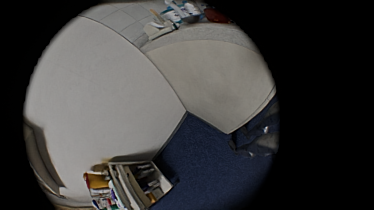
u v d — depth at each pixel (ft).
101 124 1.188
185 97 1.757
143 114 1.683
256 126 0.503
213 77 0.588
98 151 1.378
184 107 2.588
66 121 0.692
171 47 0.571
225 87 0.544
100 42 0.474
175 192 2.112
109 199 0.930
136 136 1.896
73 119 0.785
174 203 1.849
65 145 0.760
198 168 2.030
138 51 0.895
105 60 0.712
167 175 2.666
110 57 0.728
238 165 0.994
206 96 1.055
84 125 0.969
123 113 1.375
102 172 1.327
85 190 1.562
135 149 2.142
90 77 0.715
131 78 1.123
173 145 3.002
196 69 0.689
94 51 0.518
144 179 2.384
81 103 0.797
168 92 1.796
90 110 0.950
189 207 1.383
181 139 2.863
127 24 0.431
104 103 1.061
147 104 1.611
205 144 2.180
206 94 1.006
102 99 1.008
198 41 0.303
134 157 2.333
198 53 0.442
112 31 0.435
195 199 1.472
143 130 1.941
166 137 2.933
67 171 0.841
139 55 0.951
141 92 1.380
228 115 0.895
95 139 1.222
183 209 1.458
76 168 1.065
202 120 2.415
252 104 0.265
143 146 2.304
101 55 0.627
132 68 1.031
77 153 1.014
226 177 1.155
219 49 0.227
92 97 0.884
